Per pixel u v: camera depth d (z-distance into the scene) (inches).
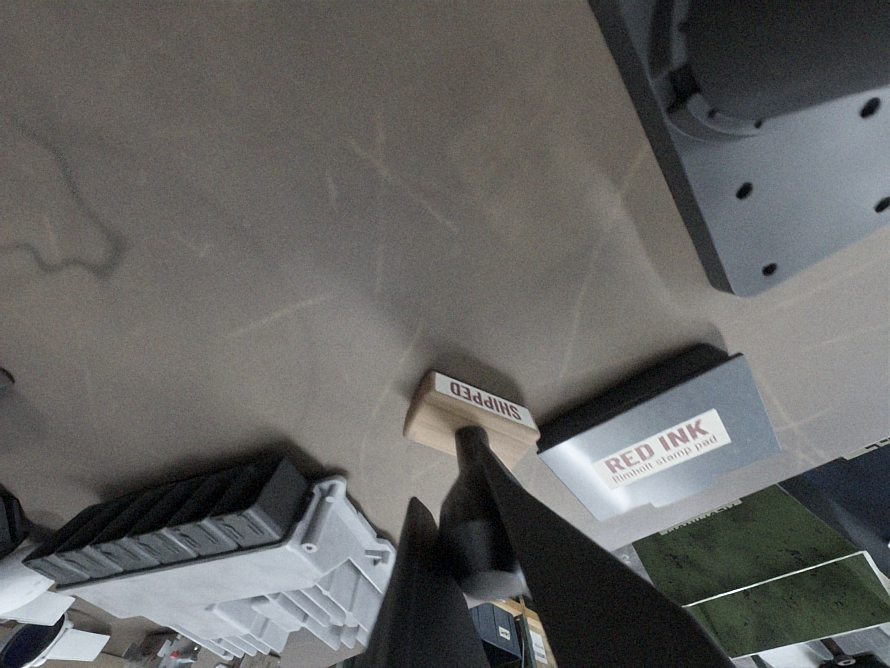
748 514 34.38
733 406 5.14
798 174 3.75
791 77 2.46
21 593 7.83
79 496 7.93
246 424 6.56
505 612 74.73
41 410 6.50
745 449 5.61
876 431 6.24
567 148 4.03
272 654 12.87
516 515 2.58
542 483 7.26
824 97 2.56
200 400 6.26
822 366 5.53
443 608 3.15
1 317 5.44
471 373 5.78
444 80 3.72
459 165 4.15
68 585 6.75
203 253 4.81
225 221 4.57
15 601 7.78
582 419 5.77
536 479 7.19
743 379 4.87
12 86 3.85
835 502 30.75
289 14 3.47
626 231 4.50
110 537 6.43
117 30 3.57
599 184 4.22
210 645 9.26
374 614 8.52
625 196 4.28
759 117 3.11
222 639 9.12
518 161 4.11
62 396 6.30
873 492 29.14
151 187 4.37
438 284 4.96
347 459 7.01
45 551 6.82
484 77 3.70
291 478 6.46
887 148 3.60
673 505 7.54
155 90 3.83
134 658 11.48
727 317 5.12
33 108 3.95
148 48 3.64
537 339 5.40
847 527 33.68
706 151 3.66
